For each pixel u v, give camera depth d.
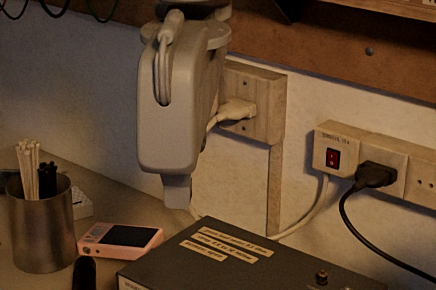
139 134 0.483
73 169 1.284
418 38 0.826
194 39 0.506
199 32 0.519
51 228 0.993
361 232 0.977
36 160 1.006
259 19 0.950
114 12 1.108
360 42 0.872
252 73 0.976
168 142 0.483
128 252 1.023
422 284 0.943
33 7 1.249
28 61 1.302
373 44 0.862
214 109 1.028
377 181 0.856
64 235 1.009
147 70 0.475
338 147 0.916
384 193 0.937
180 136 0.481
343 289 0.792
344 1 0.783
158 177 1.187
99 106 1.222
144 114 0.479
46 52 1.264
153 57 0.478
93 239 1.051
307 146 0.988
